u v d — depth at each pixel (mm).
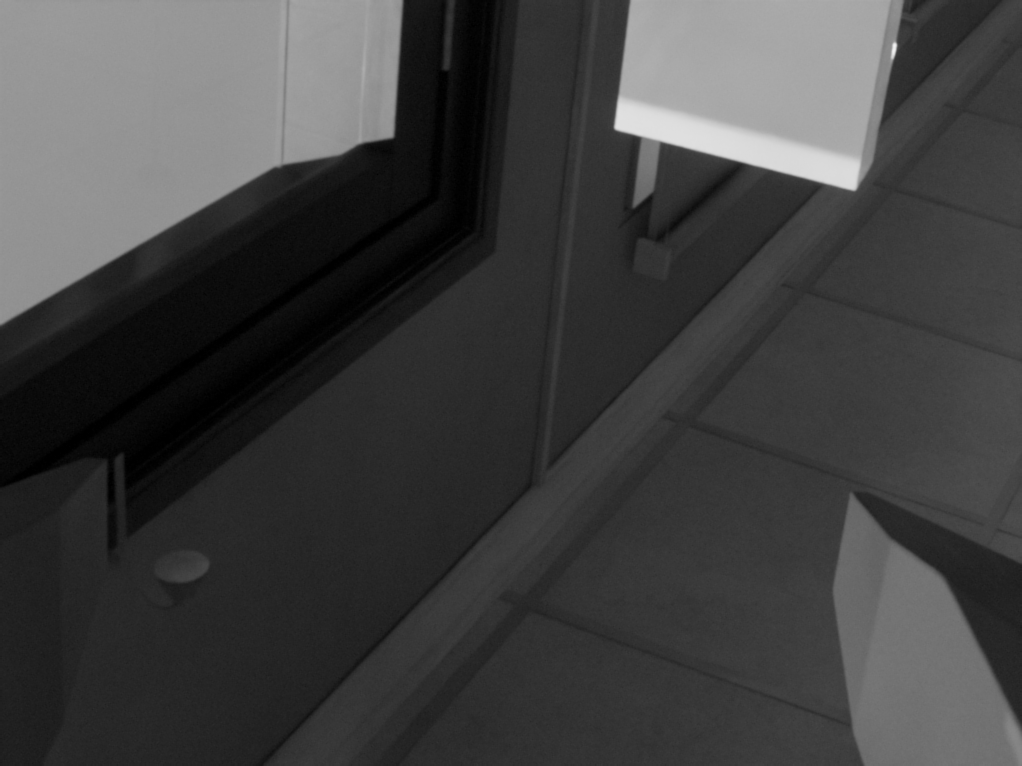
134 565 1940
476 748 2552
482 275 2579
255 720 2310
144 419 1907
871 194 4389
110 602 1916
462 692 2644
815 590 3012
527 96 2547
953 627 125
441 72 2339
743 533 3111
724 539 3086
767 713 2731
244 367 2068
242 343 2049
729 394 3487
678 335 3505
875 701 139
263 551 2203
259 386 2066
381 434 2419
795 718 2733
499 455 2835
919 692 131
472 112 2410
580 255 2914
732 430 3381
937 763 127
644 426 3312
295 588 2311
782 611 2948
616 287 3116
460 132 2416
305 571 2324
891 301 3937
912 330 3842
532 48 2516
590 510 3084
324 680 2469
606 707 2675
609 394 3243
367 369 2326
